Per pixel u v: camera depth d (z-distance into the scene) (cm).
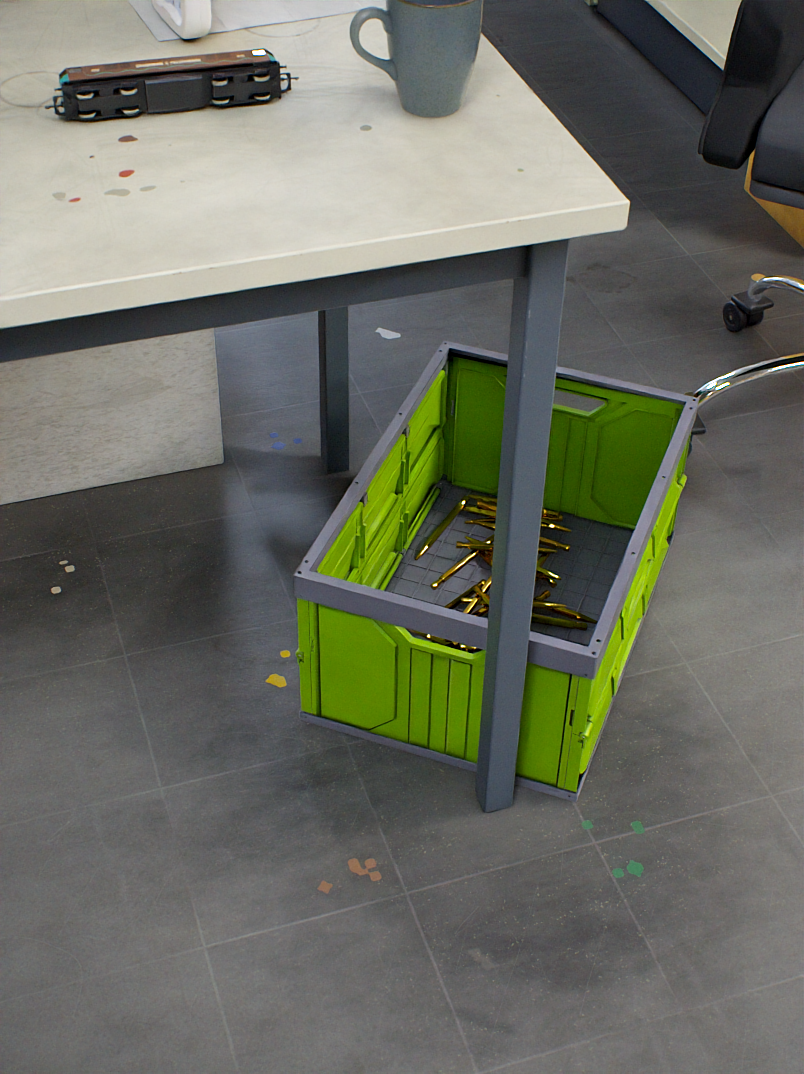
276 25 146.5
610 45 335.9
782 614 202.5
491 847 173.1
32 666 192.7
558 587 204.9
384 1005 157.9
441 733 180.4
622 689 191.8
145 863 170.6
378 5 150.3
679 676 193.7
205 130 130.1
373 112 133.2
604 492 211.8
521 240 121.6
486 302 257.6
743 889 169.5
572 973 161.1
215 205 120.6
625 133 304.7
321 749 183.5
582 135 303.7
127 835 173.4
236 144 128.3
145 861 170.8
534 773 178.4
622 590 170.2
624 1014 157.6
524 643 159.4
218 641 196.7
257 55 133.0
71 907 166.0
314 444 227.7
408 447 199.7
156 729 185.3
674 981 160.7
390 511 198.4
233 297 122.3
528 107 134.5
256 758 182.2
